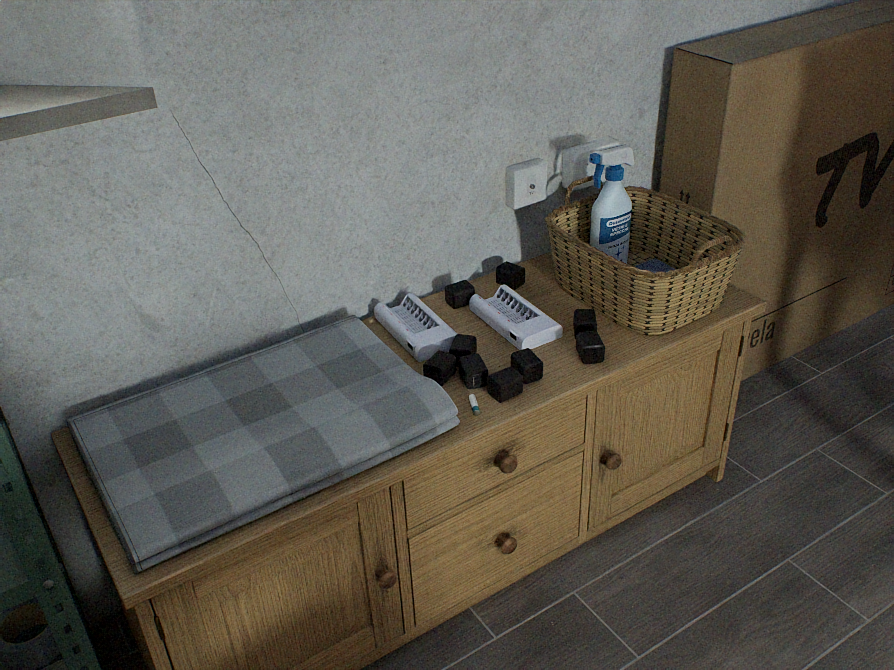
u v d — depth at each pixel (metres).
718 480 1.870
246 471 1.213
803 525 1.758
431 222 1.626
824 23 1.836
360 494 1.250
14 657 1.377
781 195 1.900
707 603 1.606
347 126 1.438
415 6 1.409
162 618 1.172
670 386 1.607
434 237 1.648
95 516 1.219
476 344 1.503
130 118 1.245
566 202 1.684
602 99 1.729
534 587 1.652
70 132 1.209
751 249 1.928
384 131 1.481
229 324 1.487
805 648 1.519
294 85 1.357
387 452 1.283
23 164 1.194
